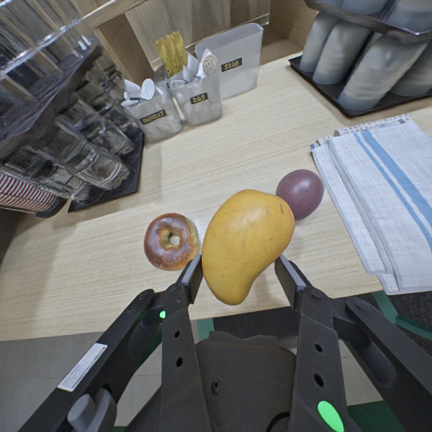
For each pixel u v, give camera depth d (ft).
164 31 1.506
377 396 1.851
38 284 0.762
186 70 0.767
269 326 1.702
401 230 0.434
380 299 1.782
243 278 0.275
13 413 2.787
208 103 0.899
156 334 1.218
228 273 0.274
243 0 1.399
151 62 1.711
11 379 3.103
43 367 3.055
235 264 0.267
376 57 0.549
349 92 0.699
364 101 0.680
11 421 2.729
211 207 0.701
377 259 0.456
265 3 1.445
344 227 0.528
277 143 0.772
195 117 0.966
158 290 0.594
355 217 0.520
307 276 0.493
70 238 0.849
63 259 0.793
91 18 0.757
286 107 0.877
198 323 2.158
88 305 0.640
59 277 0.746
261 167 0.730
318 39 0.802
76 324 0.615
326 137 0.677
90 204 0.909
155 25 1.449
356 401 1.880
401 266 0.420
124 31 1.144
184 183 0.809
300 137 0.752
